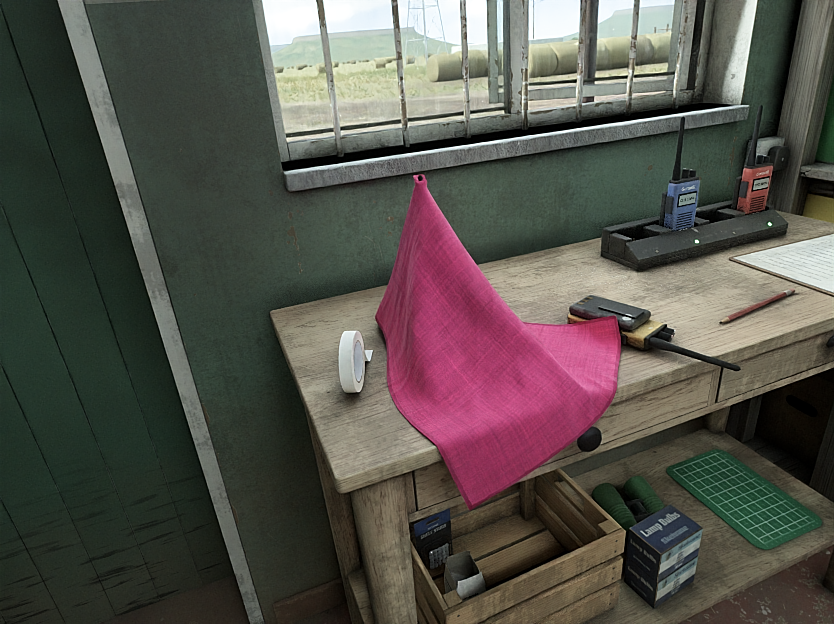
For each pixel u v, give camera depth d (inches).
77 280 39.69
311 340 32.32
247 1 31.27
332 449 23.05
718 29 47.70
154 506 48.57
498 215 42.48
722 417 55.90
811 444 55.79
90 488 45.79
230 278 36.65
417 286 27.45
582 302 30.91
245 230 35.87
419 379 26.01
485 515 46.52
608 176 44.97
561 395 24.72
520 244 44.22
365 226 38.81
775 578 49.84
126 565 49.69
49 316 39.88
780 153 47.87
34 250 38.02
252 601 47.57
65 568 47.59
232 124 33.30
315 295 39.32
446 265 27.42
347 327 33.51
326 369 29.12
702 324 30.25
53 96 35.28
